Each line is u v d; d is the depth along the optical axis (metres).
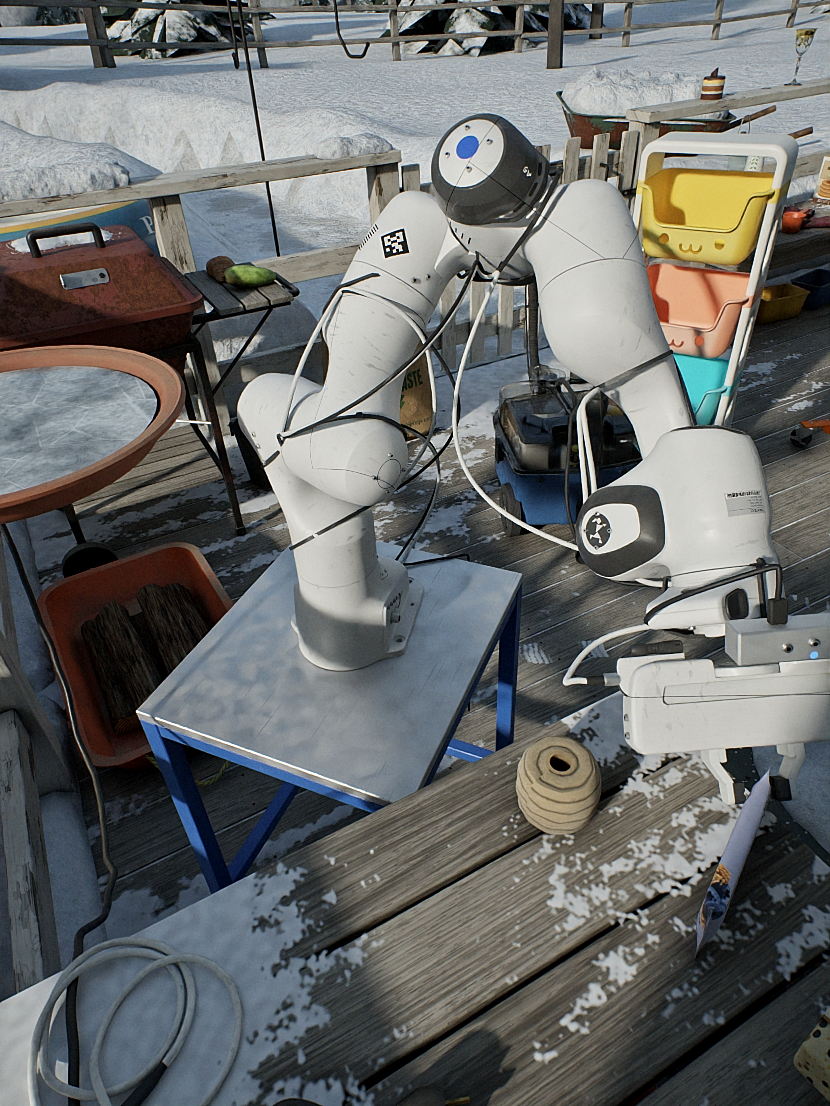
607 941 0.565
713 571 0.606
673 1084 0.494
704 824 0.639
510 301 3.095
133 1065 0.515
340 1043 0.519
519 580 1.167
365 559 0.952
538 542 2.248
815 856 0.613
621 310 0.706
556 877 0.606
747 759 0.917
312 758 0.911
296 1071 0.507
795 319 3.569
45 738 1.474
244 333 2.832
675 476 0.634
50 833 1.464
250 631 1.098
